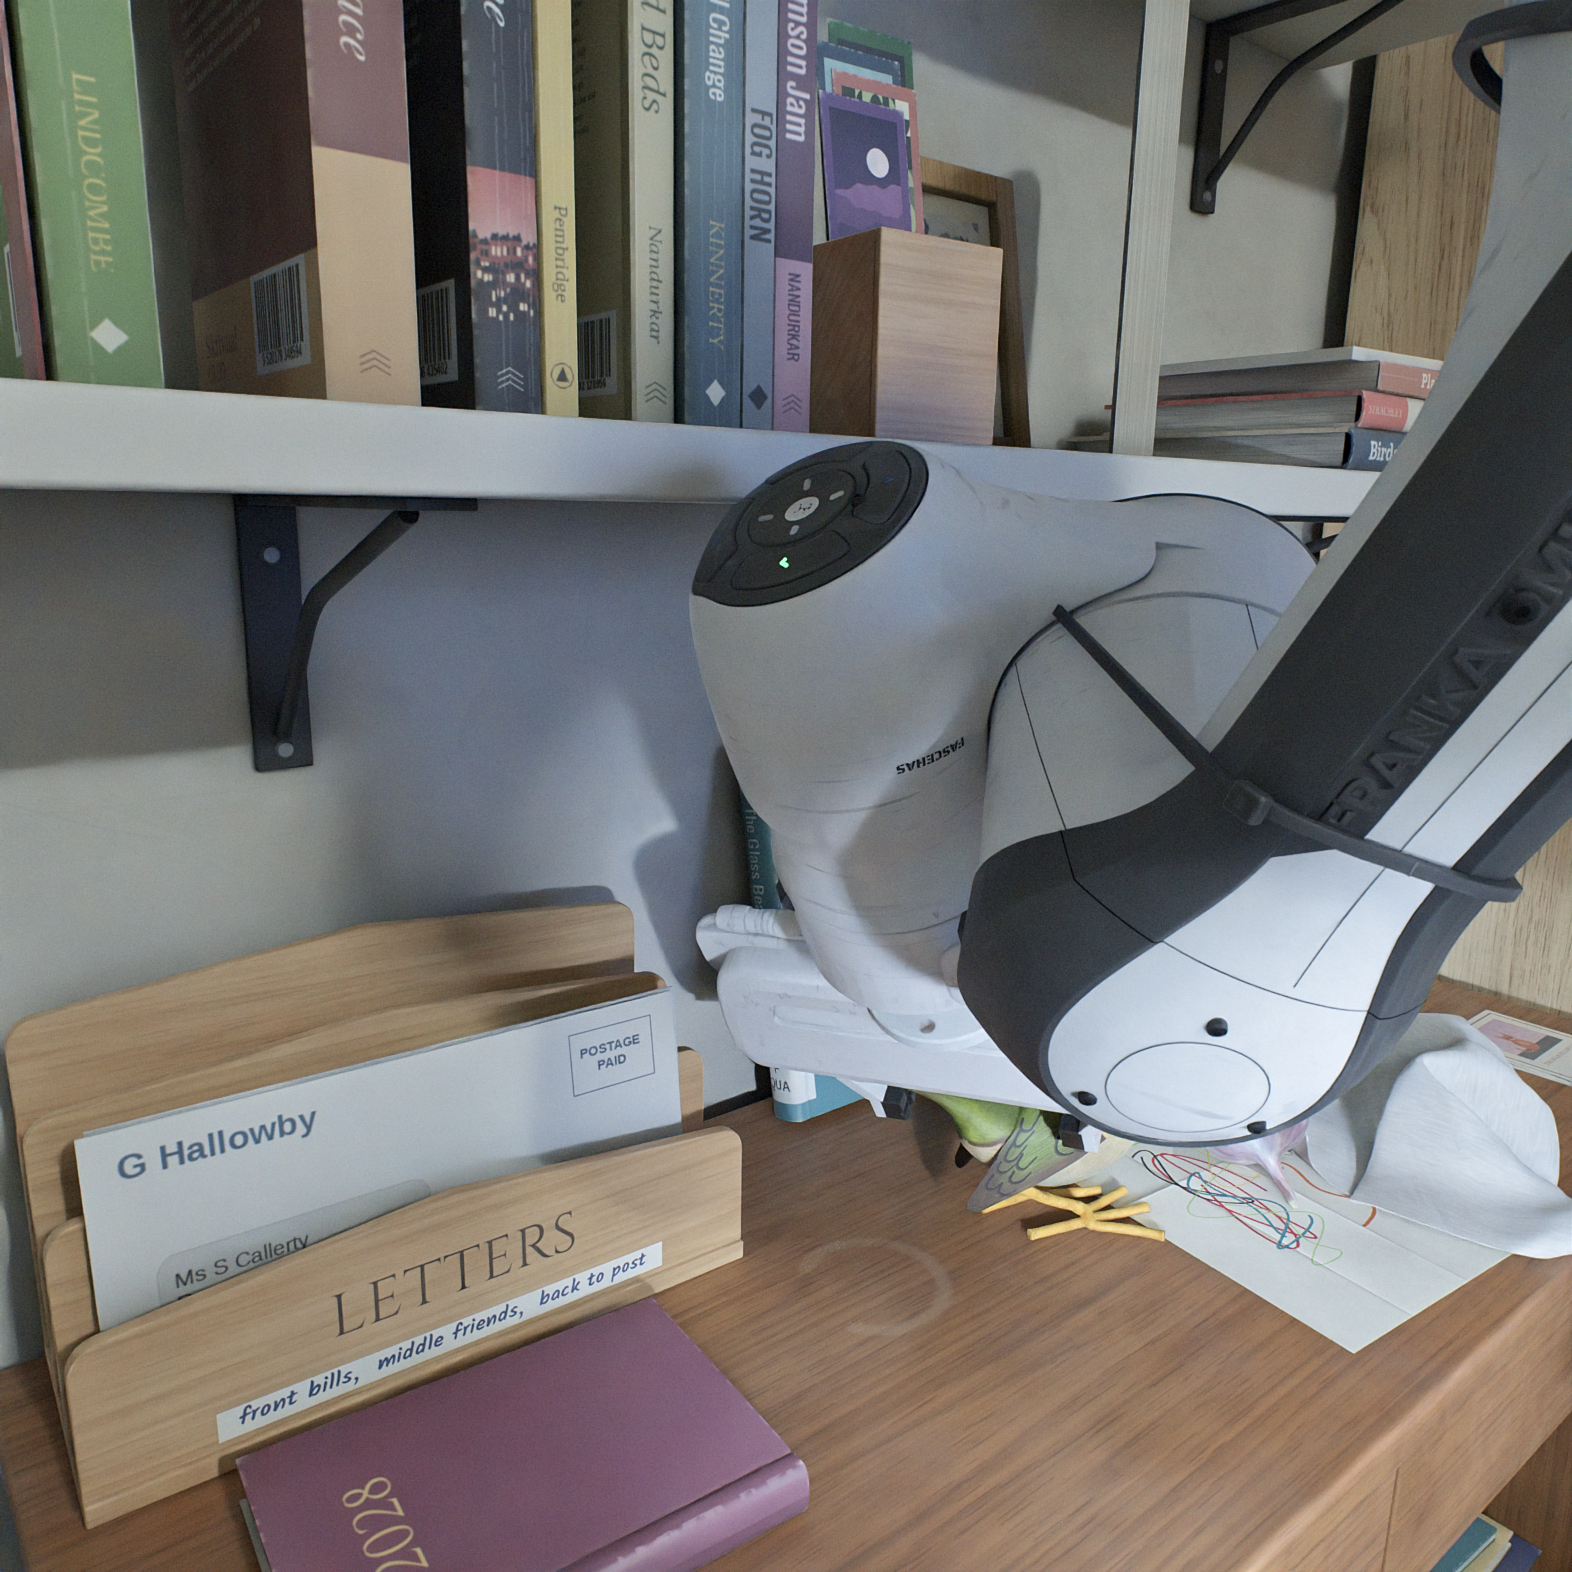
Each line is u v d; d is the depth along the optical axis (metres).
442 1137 0.461
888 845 0.356
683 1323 0.487
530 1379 0.429
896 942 0.386
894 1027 0.457
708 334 0.393
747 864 0.663
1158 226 0.522
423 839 0.543
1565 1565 0.826
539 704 0.567
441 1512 0.372
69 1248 0.395
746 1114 0.655
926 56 0.638
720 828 0.647
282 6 0.318
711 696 0.346
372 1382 0.436
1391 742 0.212
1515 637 0.197
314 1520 0.368
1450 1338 0.487
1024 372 0.682
